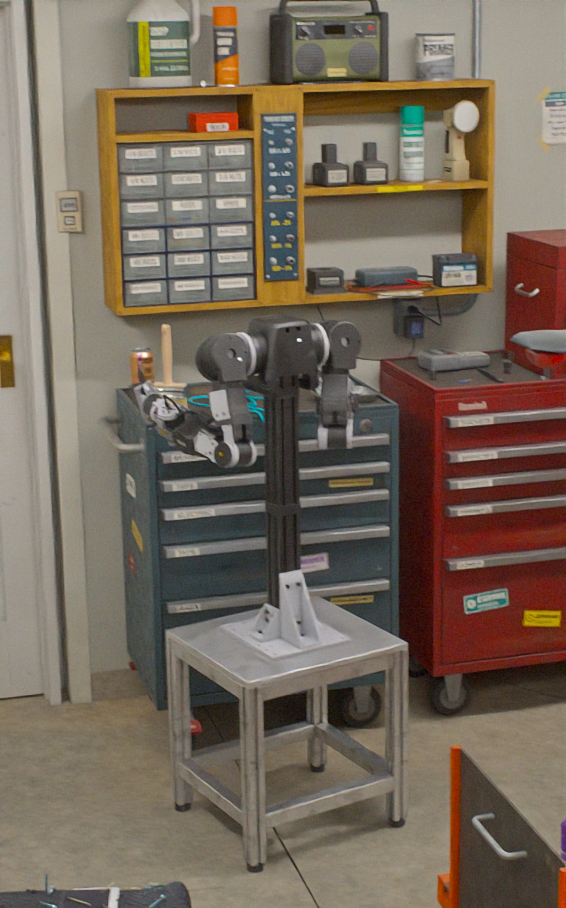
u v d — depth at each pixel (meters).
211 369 3.645
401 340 4.759
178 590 4.234
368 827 3.977
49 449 4.689
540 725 4.539
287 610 3.837
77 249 4.451
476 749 4.396
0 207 4.454
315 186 4.453
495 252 4.771
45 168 4.372
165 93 4.217
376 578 4.377
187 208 4.311
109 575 4.692
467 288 4.561
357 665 3.804
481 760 4.329
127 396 4.431
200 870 3.788
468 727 4.536
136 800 4.143
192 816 4.052
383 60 4.369
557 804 4.075
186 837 3.946
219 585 4.260
